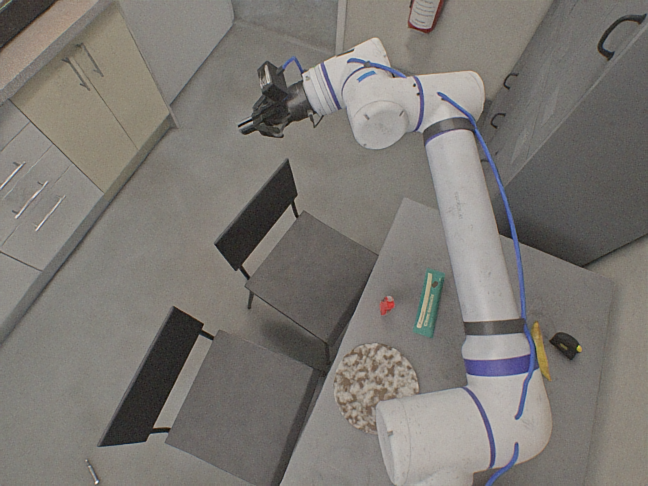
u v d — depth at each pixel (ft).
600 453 3.113
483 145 2.027
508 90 6.239
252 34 8.761
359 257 4.868
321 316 4.545
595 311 3.672
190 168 7.174
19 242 5.172
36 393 5.487
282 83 2.303
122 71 5.660
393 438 1.654
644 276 3.493
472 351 1.860
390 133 2.109
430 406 1.757
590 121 2.883
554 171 3.475
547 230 4.253
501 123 5.641
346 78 2.223
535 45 5.497
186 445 3.977
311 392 4.210
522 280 1.863
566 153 3.242
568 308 3.683
